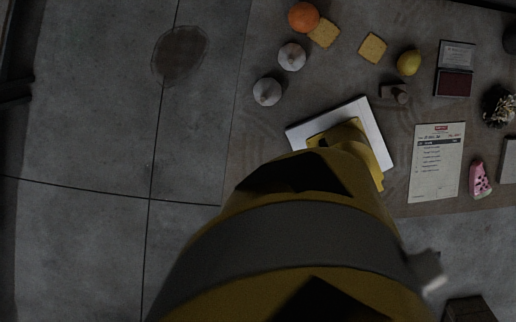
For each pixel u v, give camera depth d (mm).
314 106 526
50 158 1000
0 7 860
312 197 63
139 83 1144
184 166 1160
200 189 1167
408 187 559
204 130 1201
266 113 501
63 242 970
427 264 58
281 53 486
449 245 1463
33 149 983
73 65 1069
